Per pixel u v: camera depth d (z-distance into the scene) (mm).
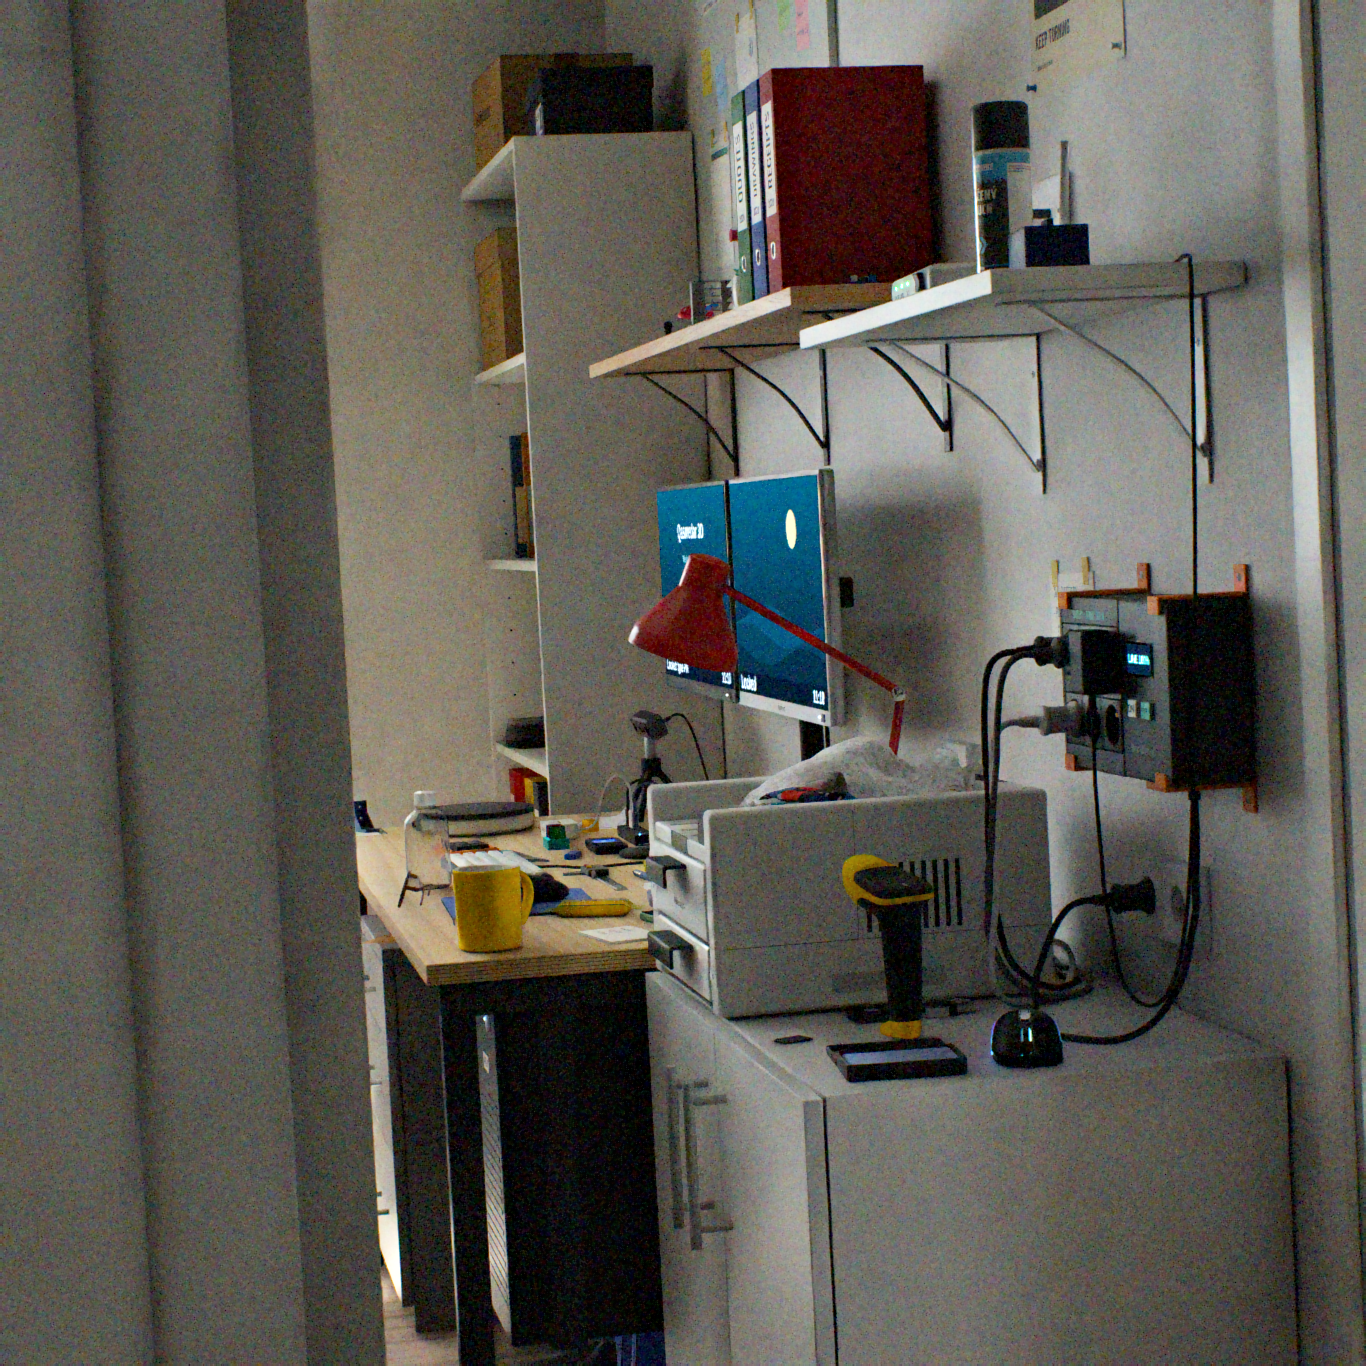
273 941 230
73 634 214
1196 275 2610
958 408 3541
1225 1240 2631
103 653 216
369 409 5750
